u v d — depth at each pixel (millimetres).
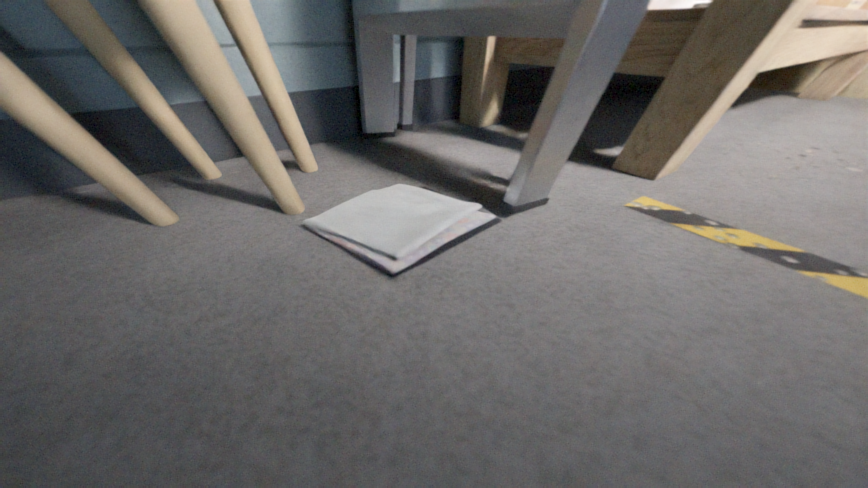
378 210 342
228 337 215
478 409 173
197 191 409
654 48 362
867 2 627
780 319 225
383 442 160
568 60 224
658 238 311
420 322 225
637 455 154
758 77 1024
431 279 263
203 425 167
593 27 204
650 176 424
